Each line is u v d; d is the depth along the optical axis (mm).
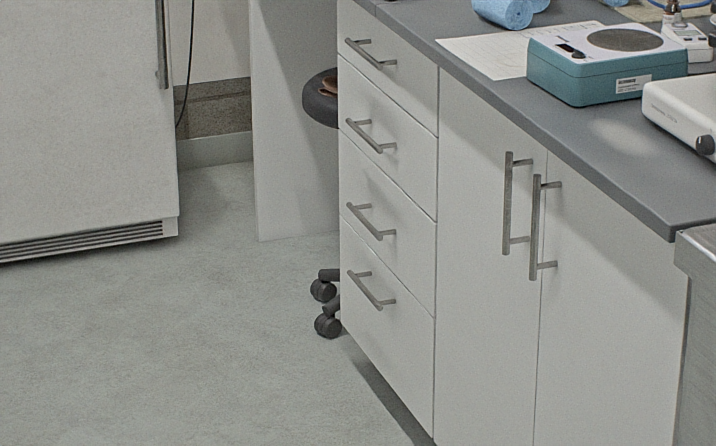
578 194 2264
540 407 2498
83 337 3574
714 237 1918
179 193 4313
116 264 3916
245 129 4482
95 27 3675
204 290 3785
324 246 4002
